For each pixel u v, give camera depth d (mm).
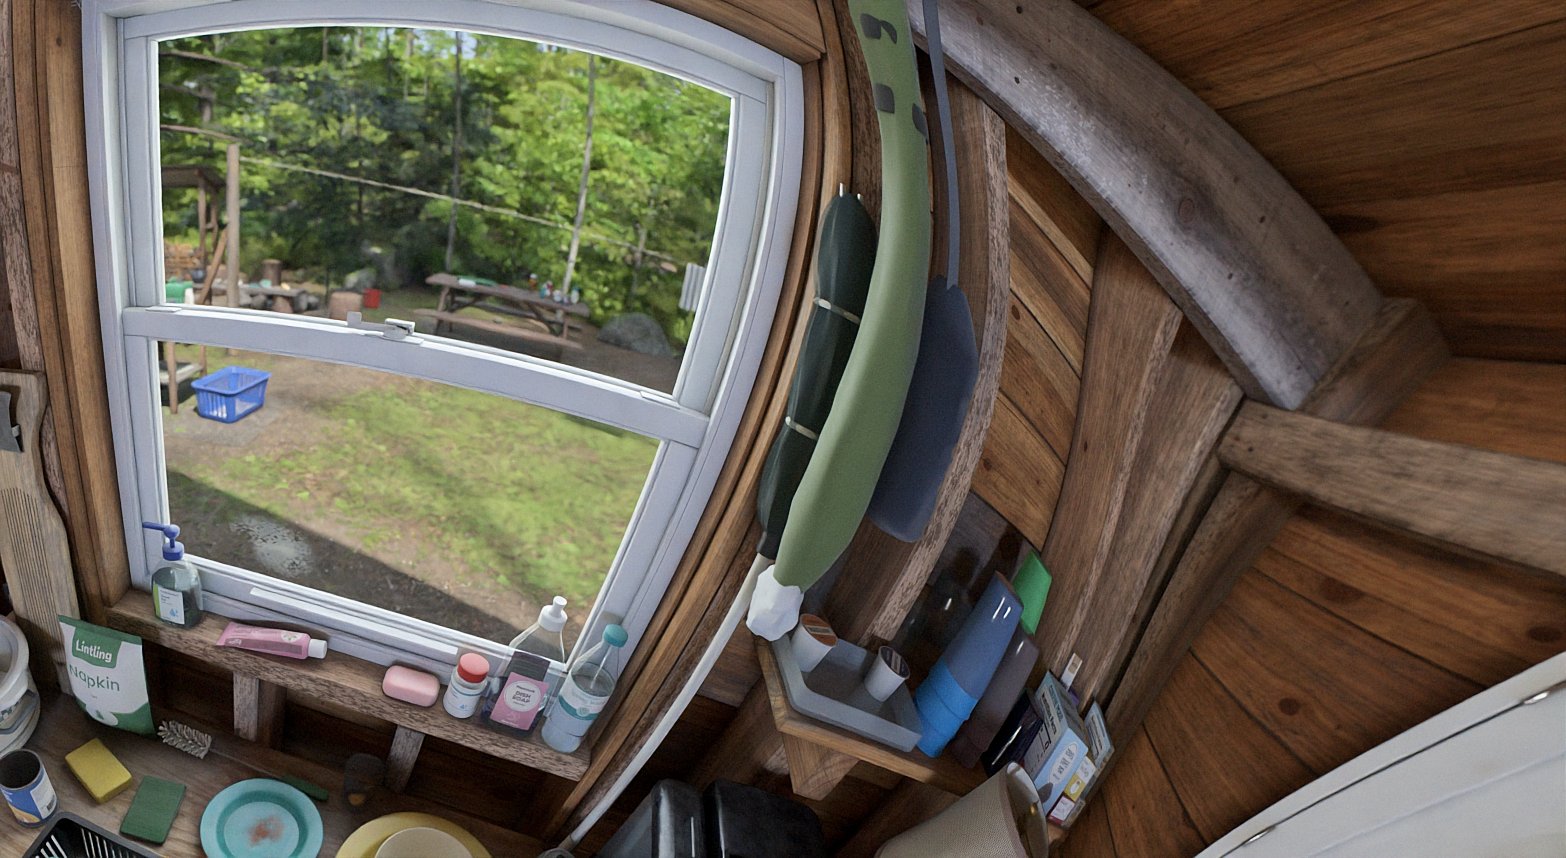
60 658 1056
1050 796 222
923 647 495
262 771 977
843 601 510
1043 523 277
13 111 510
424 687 824
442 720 817
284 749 1280
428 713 823
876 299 227
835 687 450
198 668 1229
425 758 1103
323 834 876
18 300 678
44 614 1001
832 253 271
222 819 905
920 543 366
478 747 819
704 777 778
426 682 831
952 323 179
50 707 1092
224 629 951
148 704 974
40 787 857
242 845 877
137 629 986
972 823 258
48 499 857
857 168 215
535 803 994
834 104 185
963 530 403
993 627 275
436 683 831
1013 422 269
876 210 228
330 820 921
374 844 851
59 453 823
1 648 1056
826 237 271
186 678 1267
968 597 434
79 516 879
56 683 1110
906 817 579
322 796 943
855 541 498
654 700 643
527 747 778
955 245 141
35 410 753
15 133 529
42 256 625
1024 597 291
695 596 544
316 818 898
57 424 784
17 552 939
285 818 913
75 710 1088
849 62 130
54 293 656
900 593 406
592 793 775
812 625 451
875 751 387
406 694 824
